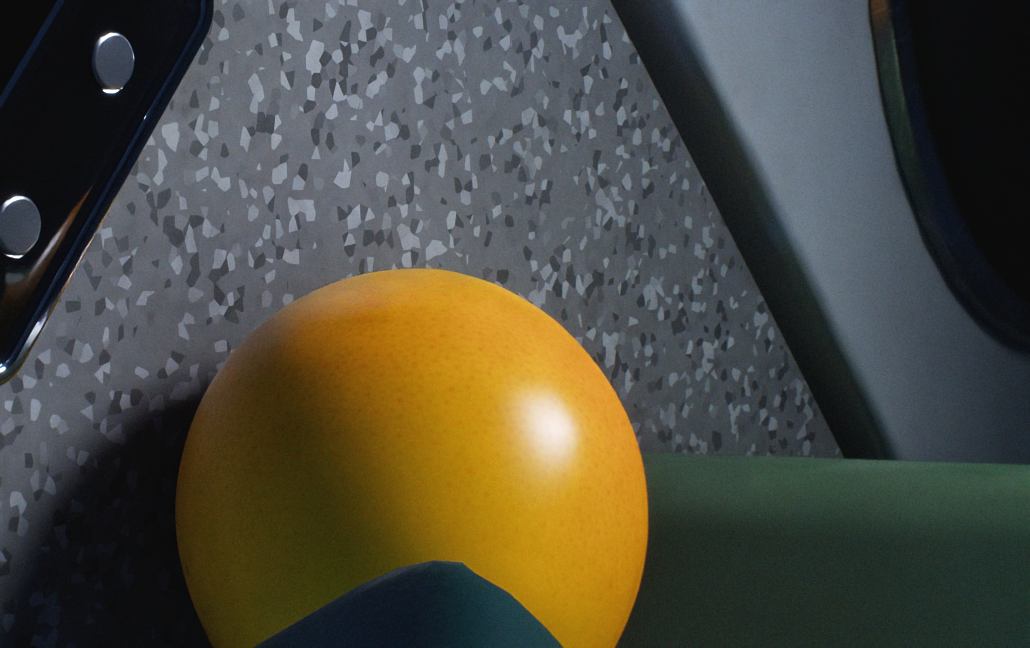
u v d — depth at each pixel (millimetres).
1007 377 554
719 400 470
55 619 348
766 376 482
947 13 510
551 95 427
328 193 387
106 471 354
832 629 368
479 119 413
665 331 456
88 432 352
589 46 435
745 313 476
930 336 526
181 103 362
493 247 417
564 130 431
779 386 486
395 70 397
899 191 514
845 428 518
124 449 357
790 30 480
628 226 446
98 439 353
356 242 392
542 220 427
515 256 422
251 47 373
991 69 525
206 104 366
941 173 517
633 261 447
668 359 457
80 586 352
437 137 405
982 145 523
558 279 431
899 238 515
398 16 397
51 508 347
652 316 452
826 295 494
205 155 366
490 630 89
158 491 362
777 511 392
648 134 449
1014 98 534
